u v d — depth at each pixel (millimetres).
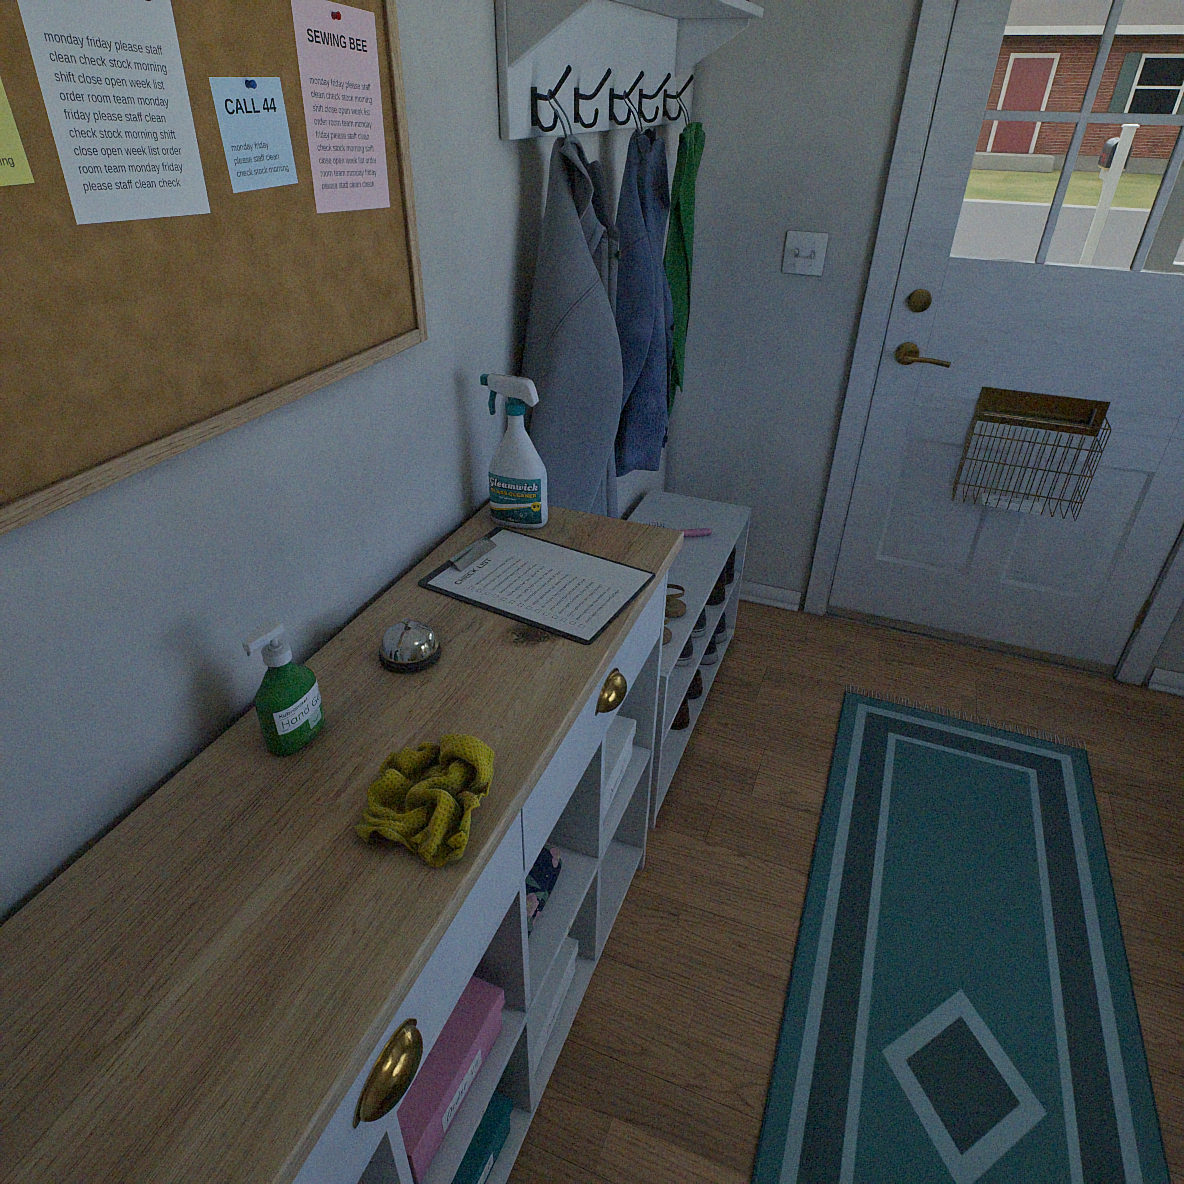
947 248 2135
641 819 1797
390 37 963
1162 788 2143
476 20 1159
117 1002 677
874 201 2142
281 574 1018
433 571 1278
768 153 2179
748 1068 1511
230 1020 665
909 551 2605
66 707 768
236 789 882
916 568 2621
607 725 1279
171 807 859
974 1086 1485
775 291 2351
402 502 1248
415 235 1094
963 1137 1412
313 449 1024
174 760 914
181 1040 651
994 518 2445
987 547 2498
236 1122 600
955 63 1936
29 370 653
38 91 614
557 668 1075
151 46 690
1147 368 2101
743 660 2594
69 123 640
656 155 1624
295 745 923
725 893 1840
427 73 1079
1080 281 2061
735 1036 1562
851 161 2116
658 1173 1362
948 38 1933
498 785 894
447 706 1006
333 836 829
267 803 866
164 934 731
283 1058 640
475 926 898
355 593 1180
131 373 741
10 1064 633
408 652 1048
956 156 2027
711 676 2448
